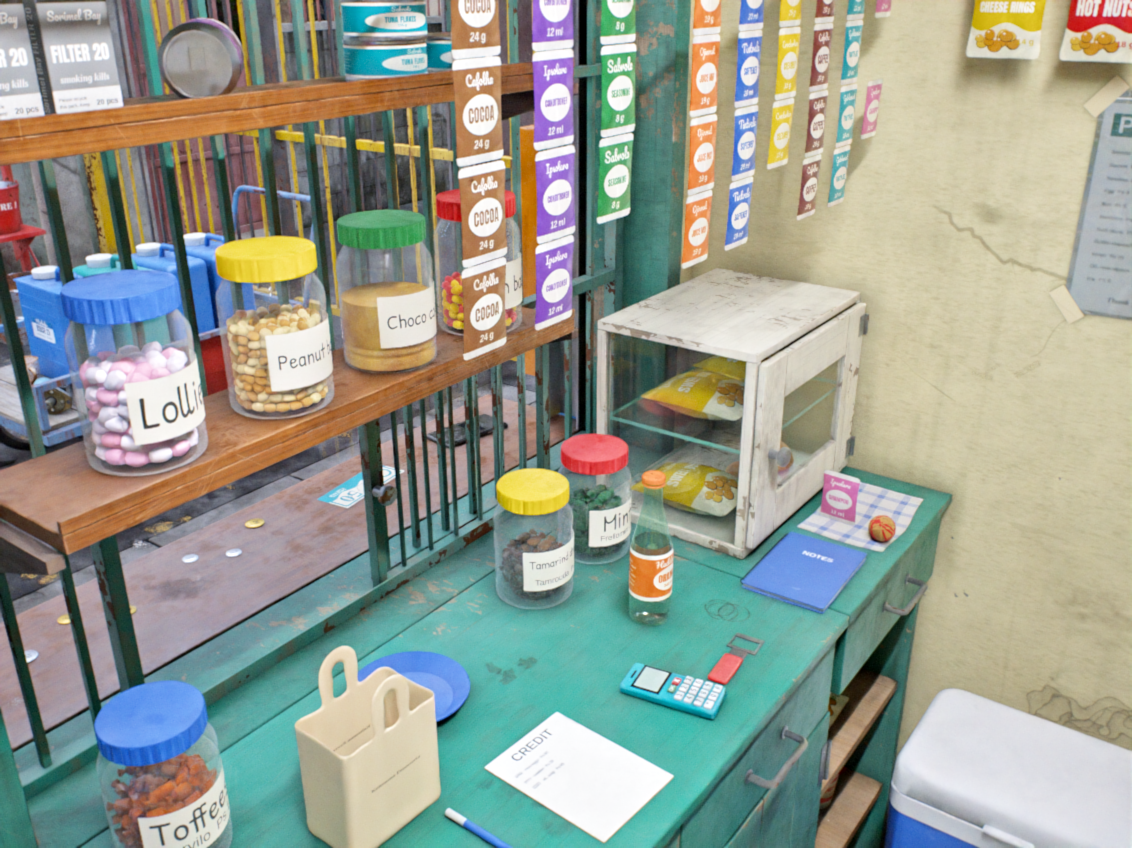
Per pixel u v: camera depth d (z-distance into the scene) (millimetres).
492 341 961
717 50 1165
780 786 1392
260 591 1514
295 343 999
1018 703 1838
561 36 937
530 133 1980
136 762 964
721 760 1183
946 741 1667
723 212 1874
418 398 1115
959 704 1751
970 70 1555
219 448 964
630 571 1412
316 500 1775
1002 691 1849
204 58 862
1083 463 1640
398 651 1378
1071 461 1650
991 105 1553
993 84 1543
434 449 1962
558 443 1993
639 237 1819
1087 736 1677
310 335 1009
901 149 1652
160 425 898
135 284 889
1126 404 1575
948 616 1865
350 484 1828
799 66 1707
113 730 980
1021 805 1538
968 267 1649
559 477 1464
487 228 910
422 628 1426
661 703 1268
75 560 3448
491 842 1068
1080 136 1496
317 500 1775
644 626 1426
